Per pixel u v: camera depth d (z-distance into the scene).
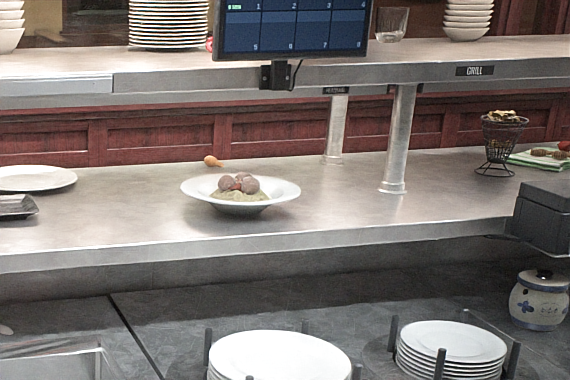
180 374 1.680
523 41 2.310
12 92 1.707
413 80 1.904
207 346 1.693
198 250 1.784
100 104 1.887
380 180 2.231
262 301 2.041
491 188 2.148
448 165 2.387
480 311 1.977
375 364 1.717
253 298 2.060
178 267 2.125
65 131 3.797
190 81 1.794
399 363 1.723
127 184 2.204
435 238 1.902
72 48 2.191
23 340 1.839
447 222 1.892
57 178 2.227
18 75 1.713
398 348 1.723
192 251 1.782
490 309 1.988
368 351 1.774
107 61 1.911
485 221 1.912
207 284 2.161
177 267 2.124
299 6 1.695
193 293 2.092
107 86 1.744
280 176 2.277
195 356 1.755
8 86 1.701
